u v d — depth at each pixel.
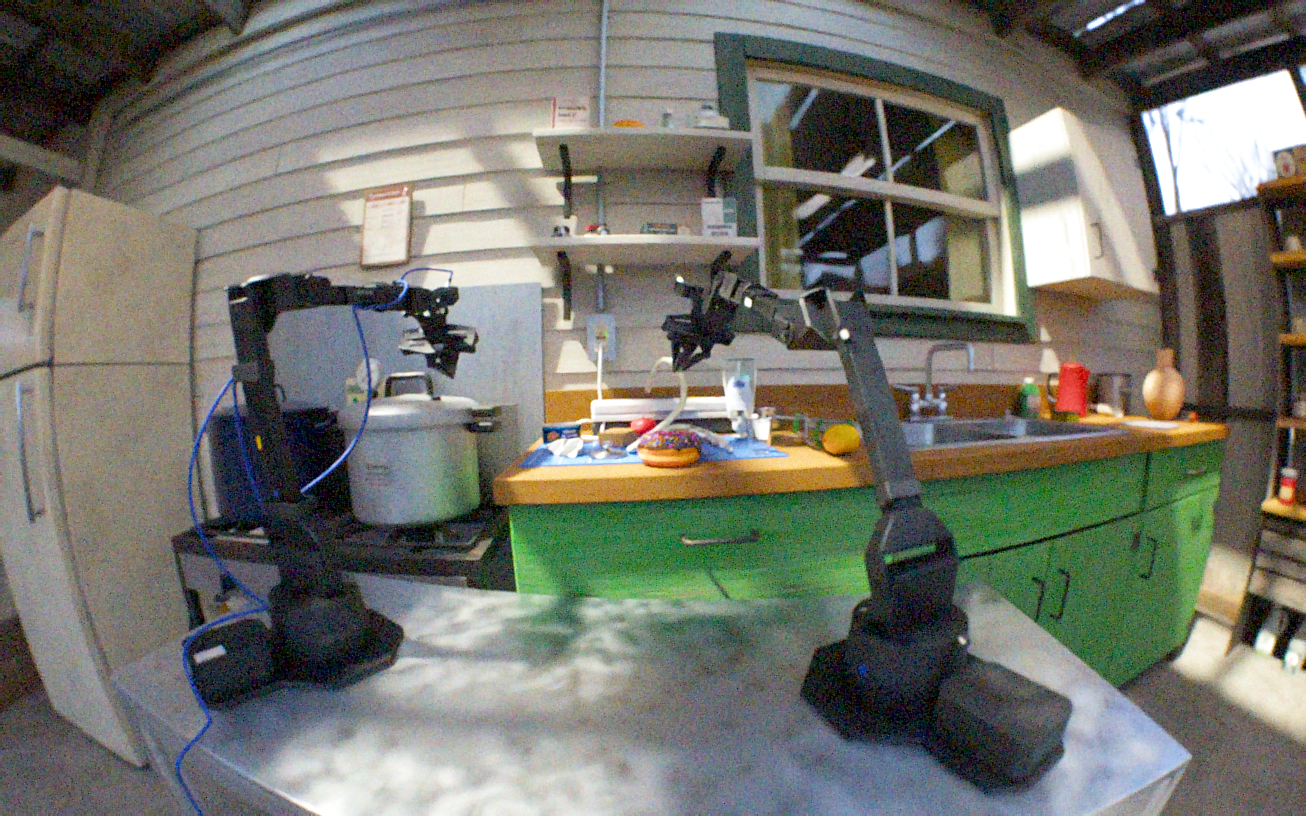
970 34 1.346
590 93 1.250
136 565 0.824
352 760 0.315
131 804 0.467
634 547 0.739
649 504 0.736
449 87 1.203
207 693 0.316
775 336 0.600
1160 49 0.894
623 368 1.330
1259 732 0.477
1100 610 0.890
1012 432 1.319
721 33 1.258
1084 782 0.231
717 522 0.750
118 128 0.979
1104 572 0.878
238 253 1.165
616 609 0.670
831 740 0.373
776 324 0.596
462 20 1.175
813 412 1.373
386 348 1.243
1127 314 1.538
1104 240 1.146
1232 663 0.833
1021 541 0.849
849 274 4.660
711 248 1.147
